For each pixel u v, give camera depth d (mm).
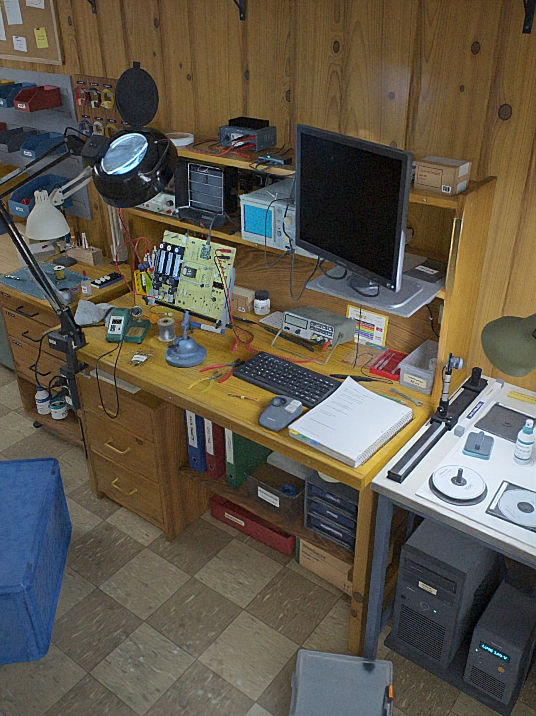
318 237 1748
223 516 2540
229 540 2481
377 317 2146
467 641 1959
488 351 1359
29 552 2019
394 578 2158
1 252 3253
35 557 2003
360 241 1620
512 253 1996
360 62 2038
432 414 1910
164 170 1666
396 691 1962
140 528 2539
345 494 1953
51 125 3046
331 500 1987
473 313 1933
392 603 2030
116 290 2656
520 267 1997
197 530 2526
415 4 1870
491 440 1725
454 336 1858
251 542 2471
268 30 2185
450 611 1763
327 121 2190
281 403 1876
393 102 2026
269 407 1839
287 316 2171
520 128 1836
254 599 2250
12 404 3264
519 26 1735
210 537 2495
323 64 2116
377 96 2049
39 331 2675
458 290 1770
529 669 1880
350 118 2135
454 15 1820
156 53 2512
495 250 2022
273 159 1940
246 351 2160
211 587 2296
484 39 1799
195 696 1956
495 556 1958
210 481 2313
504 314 2090
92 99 2804
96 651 2088
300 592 2273
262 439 1792
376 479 1636
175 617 2192
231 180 2103
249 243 2104
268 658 2059
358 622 1990
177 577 2335
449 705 1923
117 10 2542
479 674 1795
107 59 2679
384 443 1710
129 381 2071
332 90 2134
